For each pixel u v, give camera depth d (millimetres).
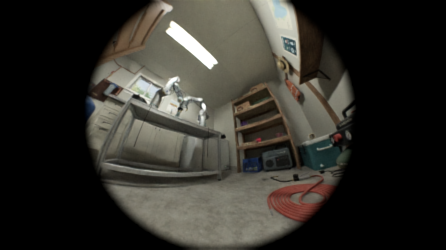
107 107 550
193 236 113
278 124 1565
